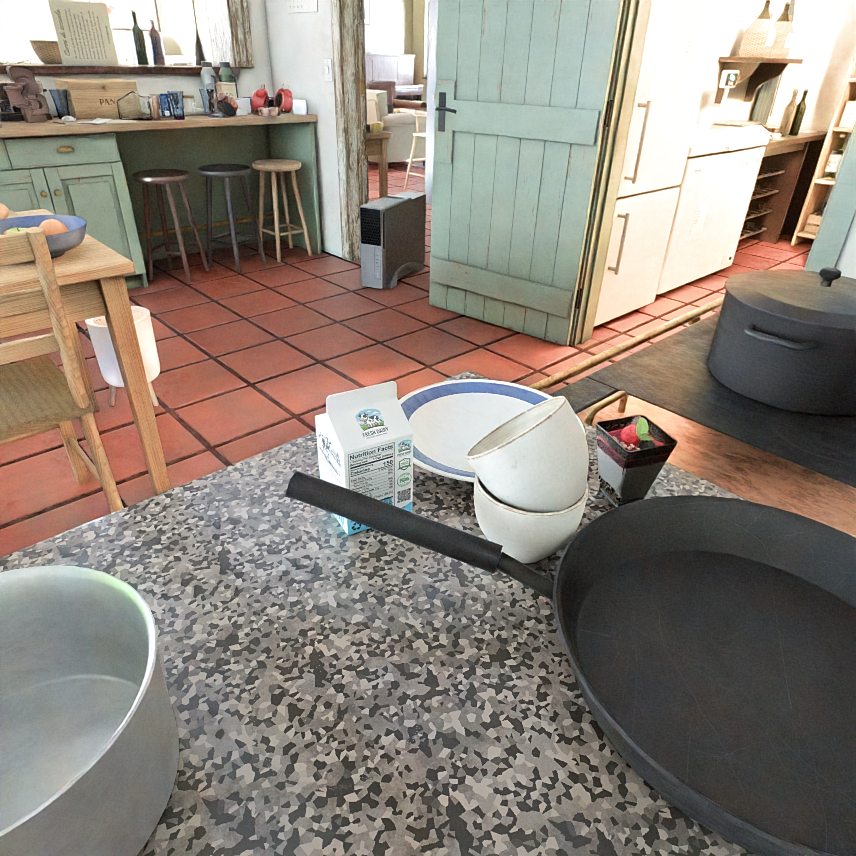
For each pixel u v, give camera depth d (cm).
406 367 284.0
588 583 44.3
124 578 45.3
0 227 163.3
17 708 35.7
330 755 34.2
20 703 36.0
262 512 52.1
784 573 46.4
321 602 43.7
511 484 41.6
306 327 322.7
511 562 40.4
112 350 228.3
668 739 34.8
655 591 44.6
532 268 301.4
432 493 54.9
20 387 164.6
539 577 40.4
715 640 40.9
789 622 42.4
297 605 43.4
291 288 375.5
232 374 273.8
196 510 52.2
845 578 44.2
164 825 30.9
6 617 34.2
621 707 36.5
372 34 1090.4
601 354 106.6
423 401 66.2
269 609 43.1
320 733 35.3
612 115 255.8
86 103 332.2
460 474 54.1
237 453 220.1
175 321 325.7
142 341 232.6
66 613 35.0
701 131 396.0
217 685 37.8
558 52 253.8
